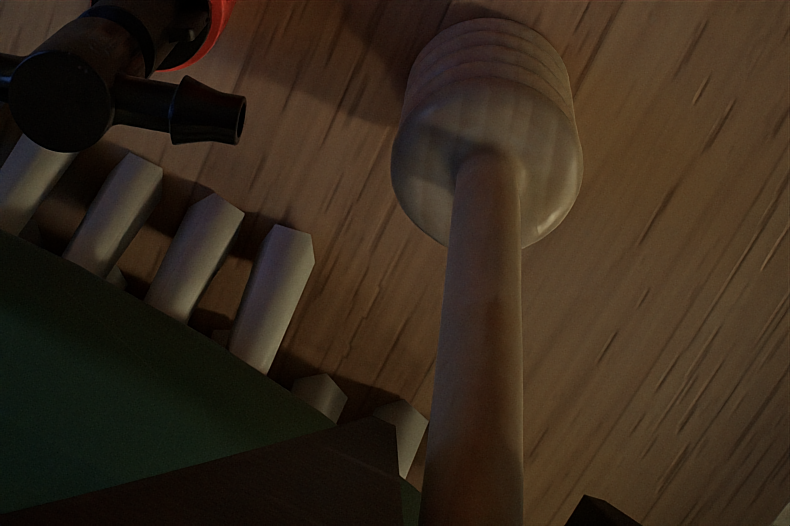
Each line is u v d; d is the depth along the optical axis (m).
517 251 0.099
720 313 0.148
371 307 0.156
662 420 0.155
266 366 0.136
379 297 0.155
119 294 0.127
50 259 0.127
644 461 0.158
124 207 0.144
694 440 0.156
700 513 0.160
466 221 0.102
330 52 0.144
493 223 0.101
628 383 0.154
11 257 0.124
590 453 0.159
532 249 0.149
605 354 0.153
